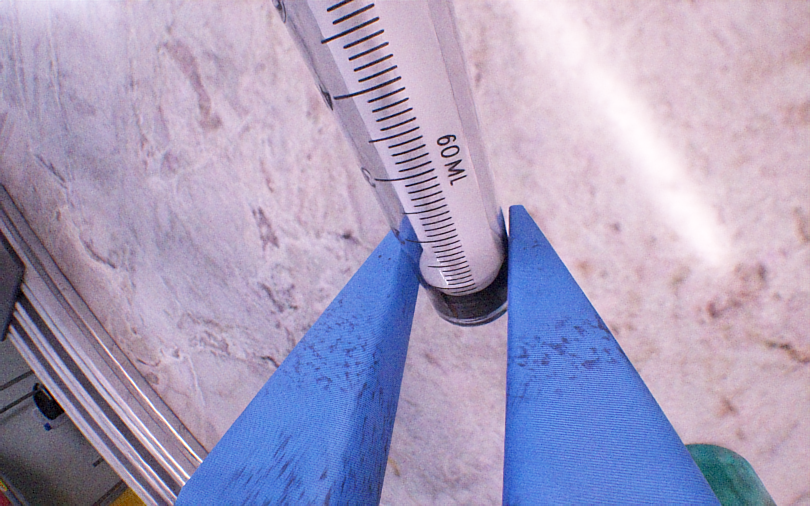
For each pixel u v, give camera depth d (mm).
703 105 136
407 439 248
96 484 1867
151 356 320
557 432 53
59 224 304
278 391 74
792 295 146
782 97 126
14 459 1641
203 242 249
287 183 211
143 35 210
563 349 63
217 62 199
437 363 218
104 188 267
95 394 339
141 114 230
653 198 153
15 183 311
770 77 125
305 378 74
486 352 205
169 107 221
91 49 227
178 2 195
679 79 136
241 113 205
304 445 64
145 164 244
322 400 69
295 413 69
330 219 209
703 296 159
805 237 138
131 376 327
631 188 155
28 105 269
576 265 174
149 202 254
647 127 146
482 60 157
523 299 73
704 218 149
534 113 158
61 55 239
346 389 70
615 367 58
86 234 294
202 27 195
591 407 54
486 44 155
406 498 270
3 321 341
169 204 248
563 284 72
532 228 86
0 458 1596
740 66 128
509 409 60
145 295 292
